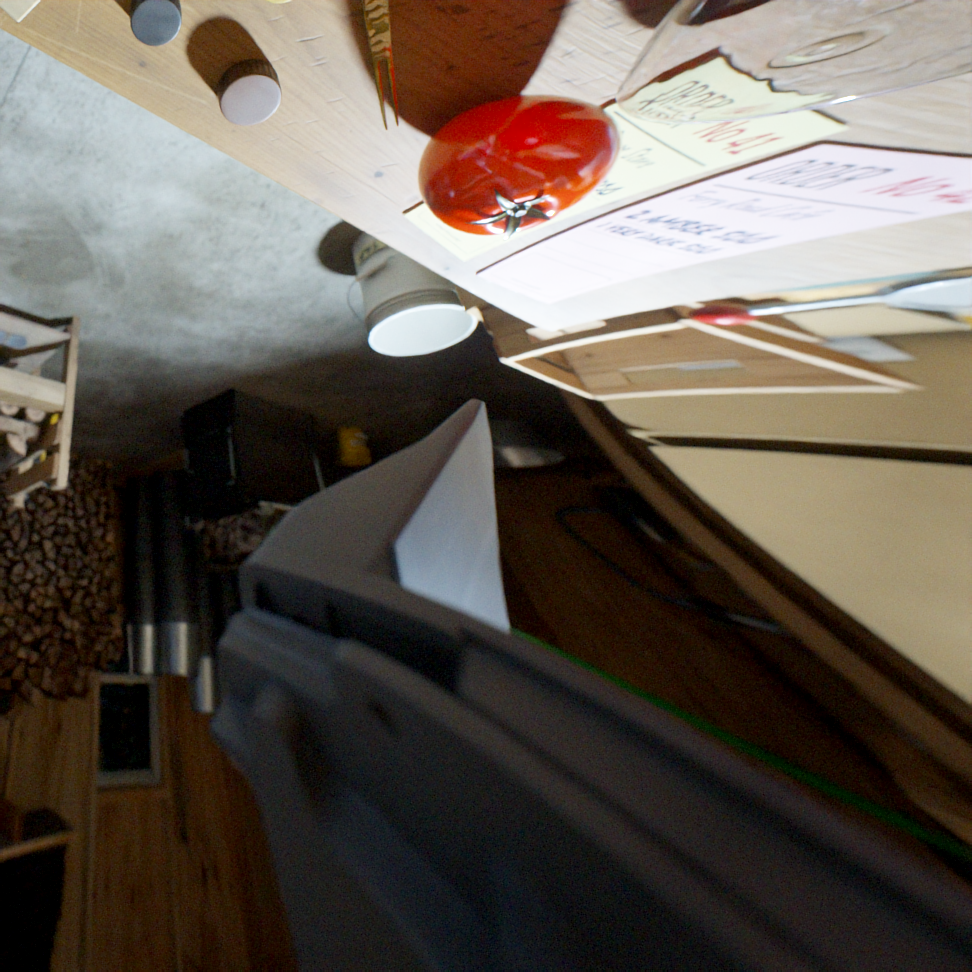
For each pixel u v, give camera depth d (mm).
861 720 3140
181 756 4139
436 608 73
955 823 1742
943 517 1319
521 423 3080
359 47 334
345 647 69
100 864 3677
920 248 488
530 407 2928
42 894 3178
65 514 3719
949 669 1309
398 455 114
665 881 56
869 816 3141
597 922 59
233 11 319
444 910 66
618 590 3454
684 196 435
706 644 3304
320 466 3022
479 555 114
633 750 64
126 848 3772
